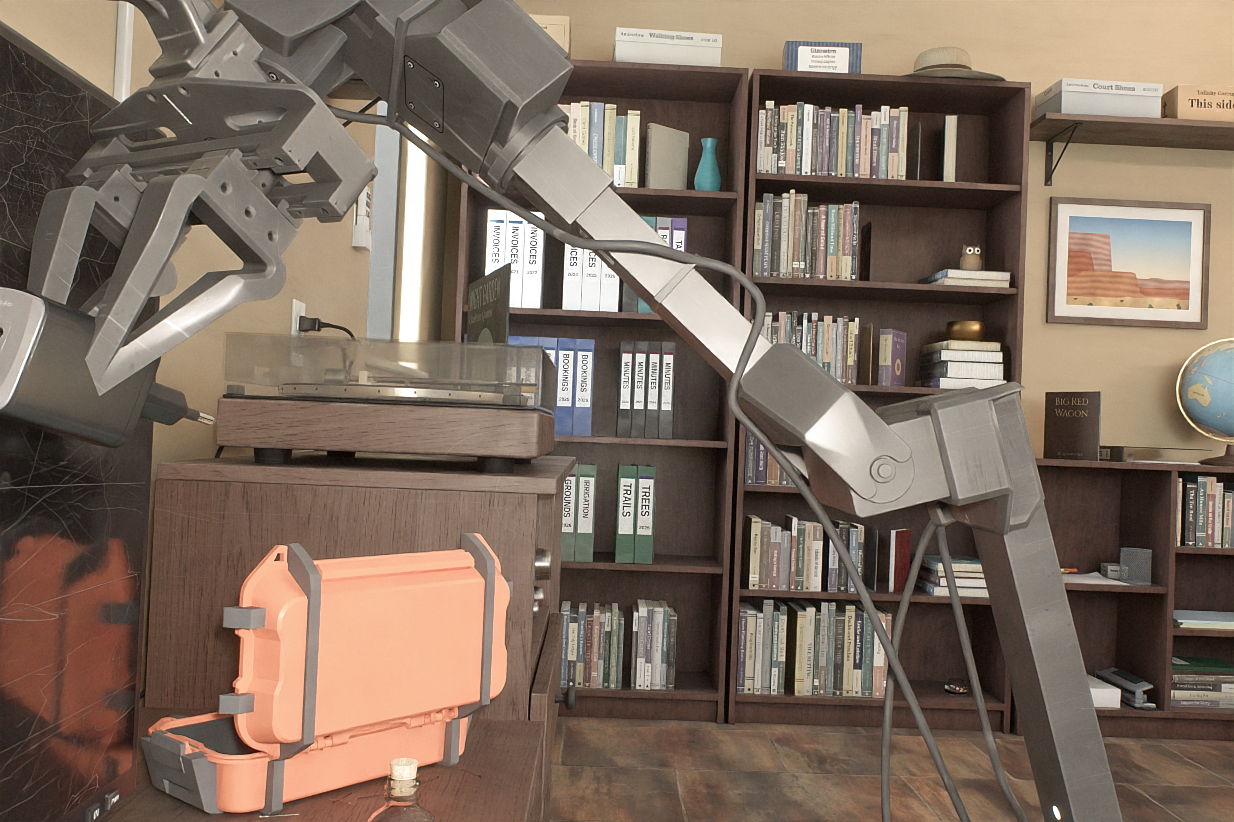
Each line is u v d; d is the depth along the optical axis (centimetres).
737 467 335.3
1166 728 336.1
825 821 251.0
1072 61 372.3
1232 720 336.7
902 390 336.2
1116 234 370.2
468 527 116.0
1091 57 372.5
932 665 364.5
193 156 40.6
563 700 141.1
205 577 115.1
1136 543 355.3
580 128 336.7
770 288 347.9
